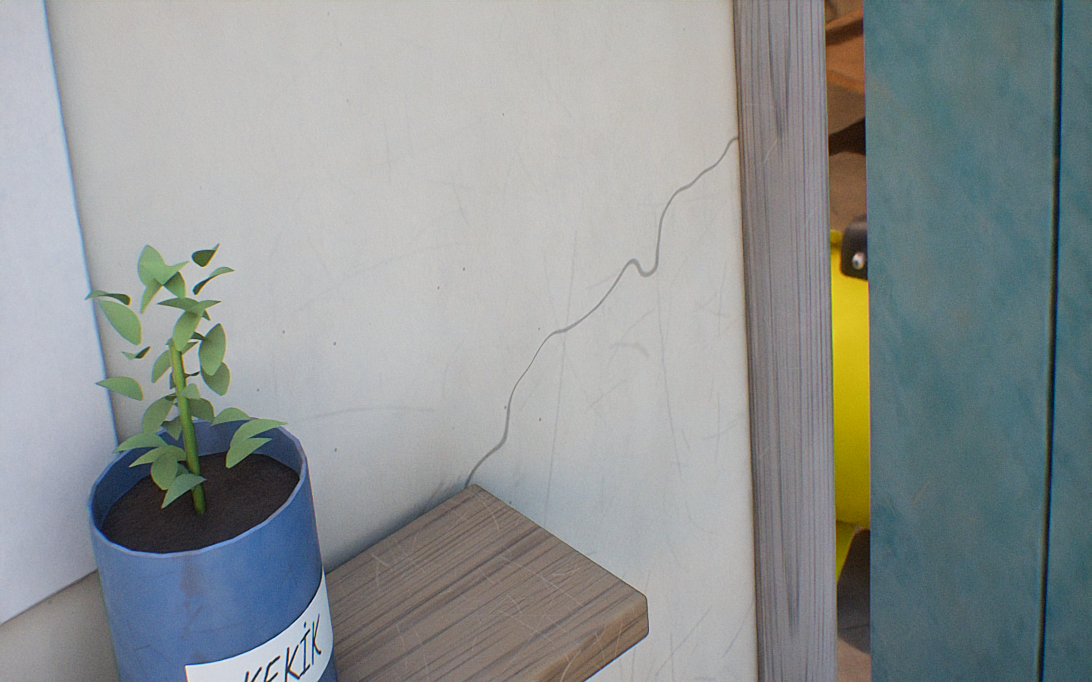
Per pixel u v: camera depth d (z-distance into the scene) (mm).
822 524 1085
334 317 813
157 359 686
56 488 726
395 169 817
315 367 812
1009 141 845
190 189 746
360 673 762
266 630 670
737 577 1053
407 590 808
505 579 807
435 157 831
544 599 791
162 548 672
